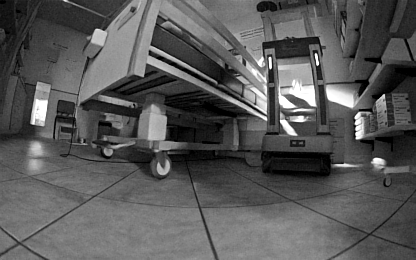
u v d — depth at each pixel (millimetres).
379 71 651
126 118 4204
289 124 1738
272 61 1133
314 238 240
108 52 782
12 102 1223
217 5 2577
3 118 1100
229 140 2010
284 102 1800
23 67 1955
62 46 2678
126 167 959
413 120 514
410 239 83
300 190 615
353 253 150
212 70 991
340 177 791
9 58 926
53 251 127
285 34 2277
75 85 3070
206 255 222
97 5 2298
